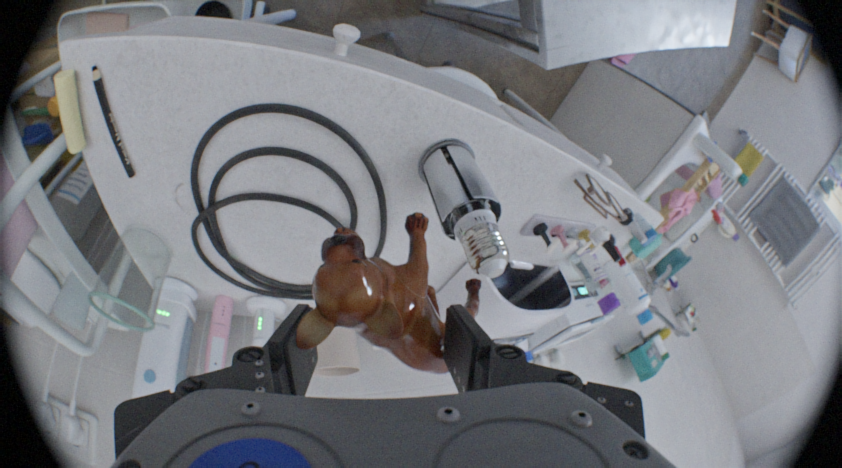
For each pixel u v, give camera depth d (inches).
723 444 21.52
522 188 10.29
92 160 4.10
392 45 24.63
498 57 32.38
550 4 7.05
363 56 8.73
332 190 8.30
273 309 12.17
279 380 2.64
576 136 36.98
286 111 5.70
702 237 53.81
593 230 14.70
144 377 5.95
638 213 14.81
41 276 3.62
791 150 24.79
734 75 35.63
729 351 38.83
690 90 39.83
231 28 6.41
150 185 5.82
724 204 45.87
